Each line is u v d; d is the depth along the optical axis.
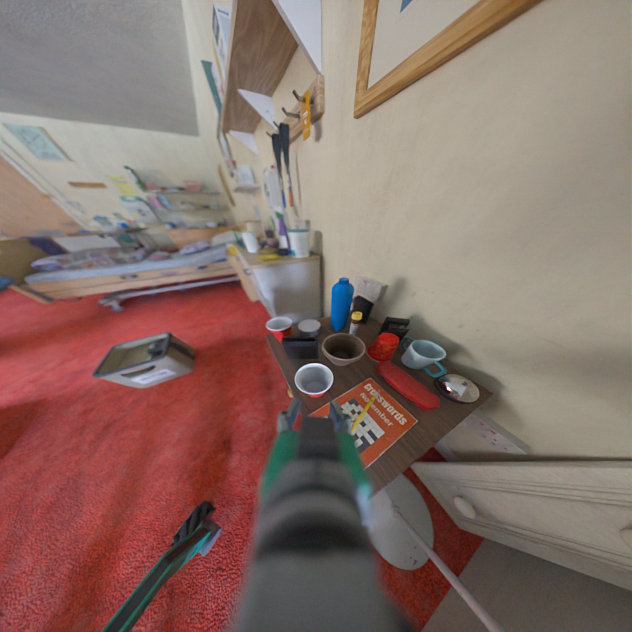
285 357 0.470
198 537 0.446
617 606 0.283
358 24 0.301
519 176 0.225
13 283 0.129
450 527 0.513
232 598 0.425
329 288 0.910
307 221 0.762
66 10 0.929
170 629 0.395
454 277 0.349
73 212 2.449
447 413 0.330
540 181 0.213
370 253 0.528
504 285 0.287
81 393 0.940
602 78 0.160
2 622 0.407
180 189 2.642
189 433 0.753
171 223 2.911
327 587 0.056
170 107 1.768
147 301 1.963
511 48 0.191
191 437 0.739
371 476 0.254
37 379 1.031
